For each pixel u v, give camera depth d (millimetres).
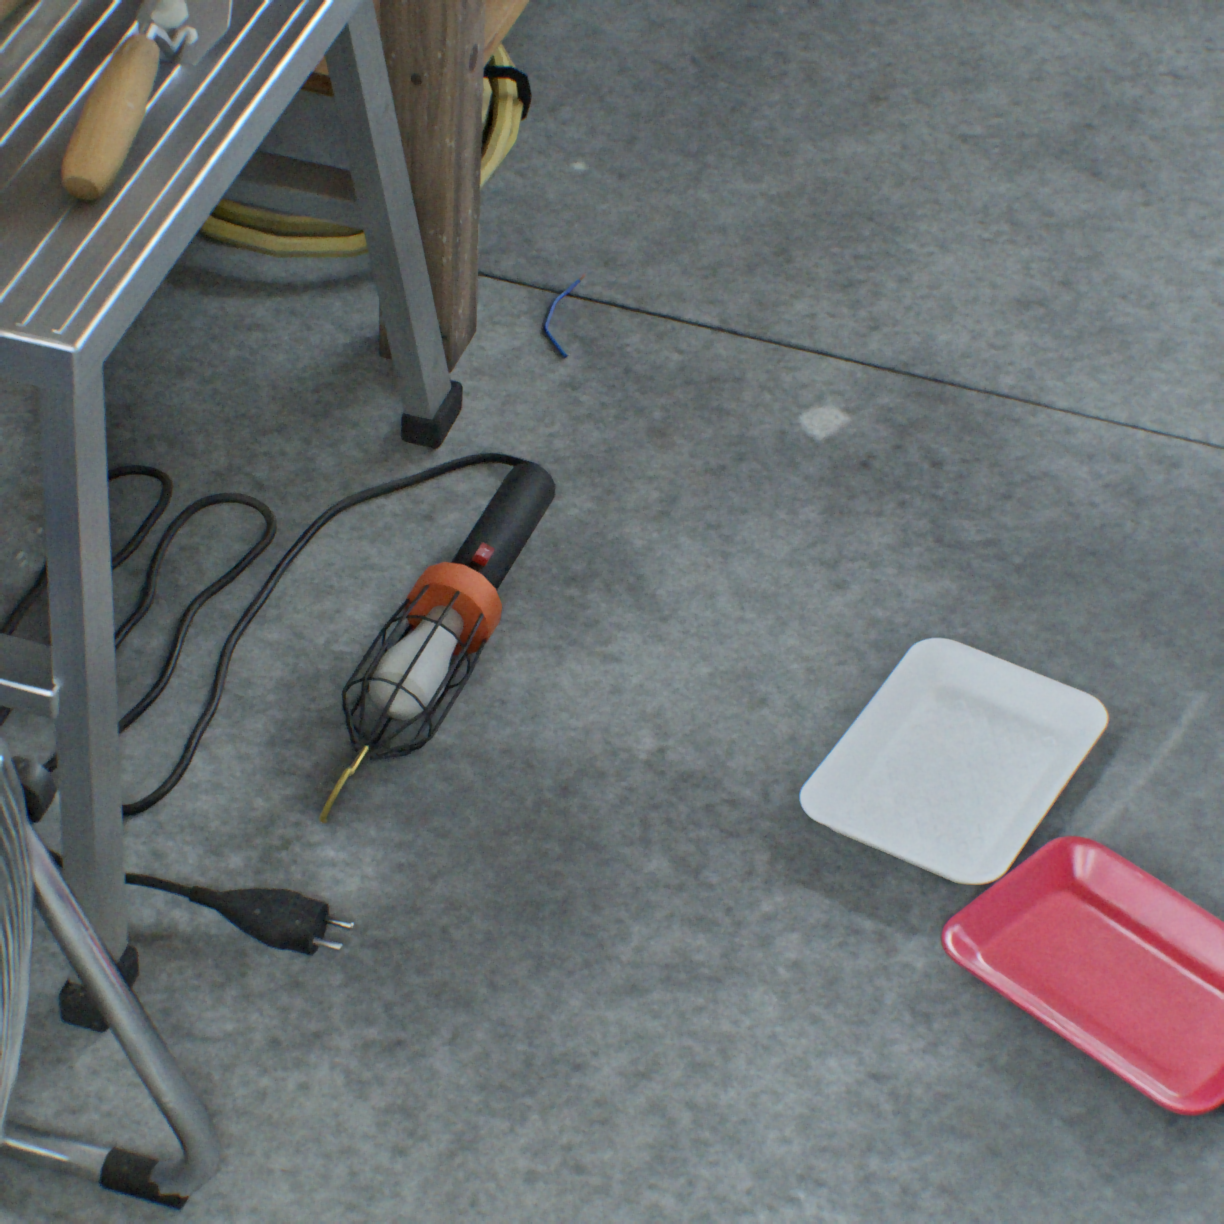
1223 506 2549
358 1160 2049
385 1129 2068
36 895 1865
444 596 2356
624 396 2619
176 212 1985
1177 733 2361
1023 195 2846
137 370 2619
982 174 2866
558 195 2818
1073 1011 2158
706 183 2839
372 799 2280
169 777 2278
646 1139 2071
